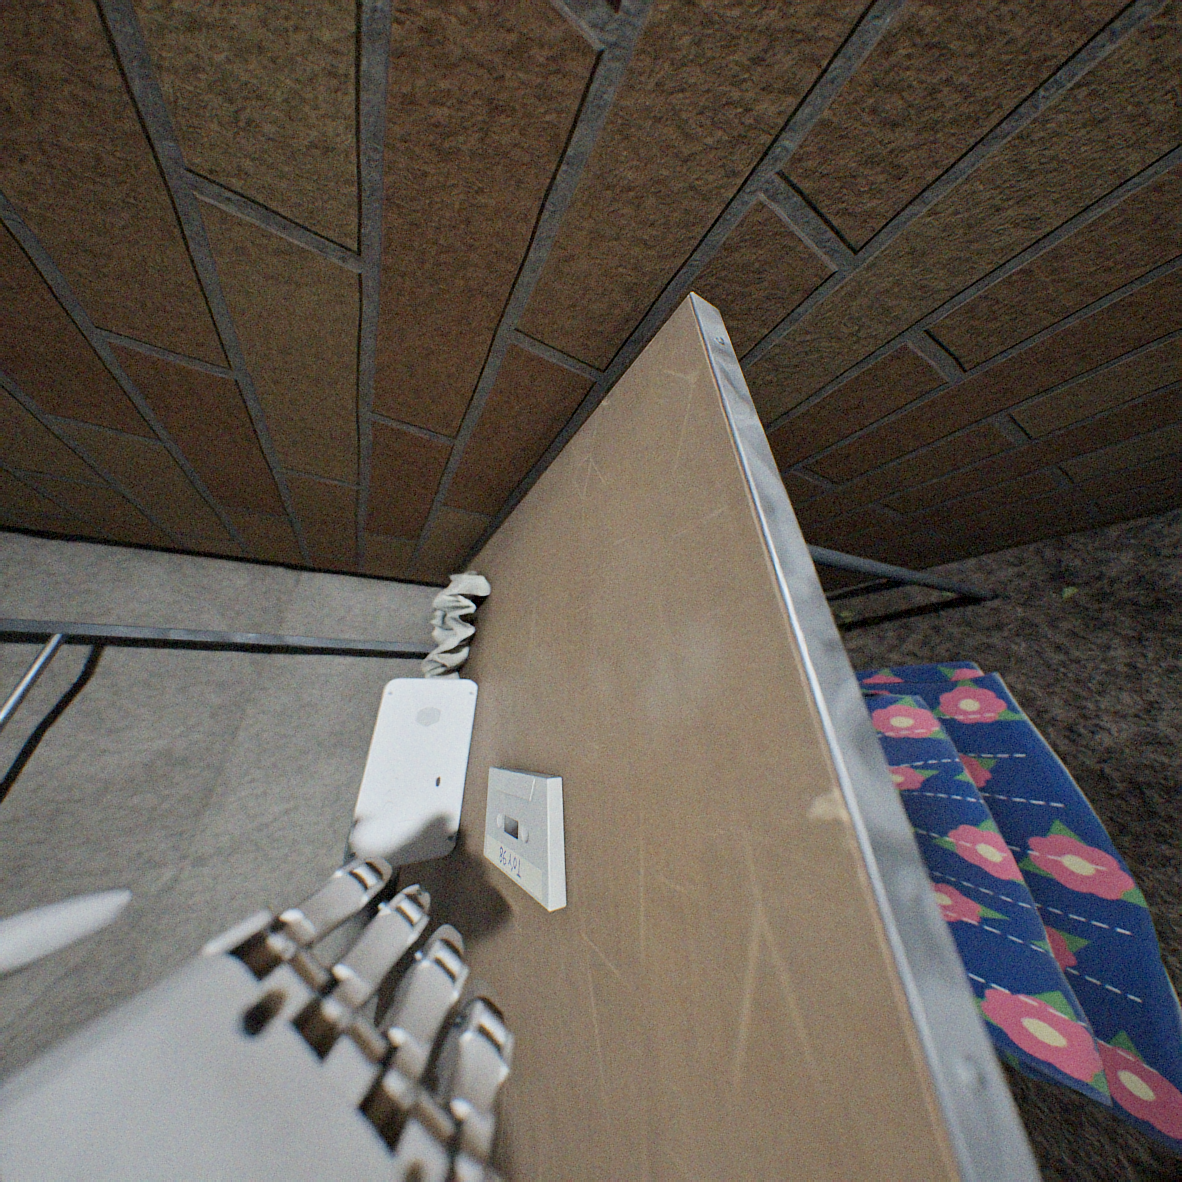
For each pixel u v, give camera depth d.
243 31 0.132
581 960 0.146
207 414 0.305
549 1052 0.150
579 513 0.251
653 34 0.133
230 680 0.563
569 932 0.157
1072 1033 0.359
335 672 0.629
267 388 0.280
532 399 0.293
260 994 0.068
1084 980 0.396
